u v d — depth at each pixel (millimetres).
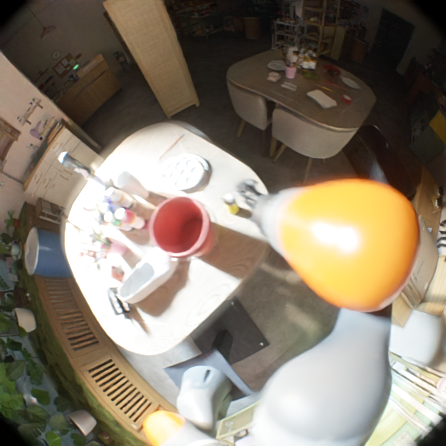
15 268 1020
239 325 1173
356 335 113
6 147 691
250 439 585
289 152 1489
